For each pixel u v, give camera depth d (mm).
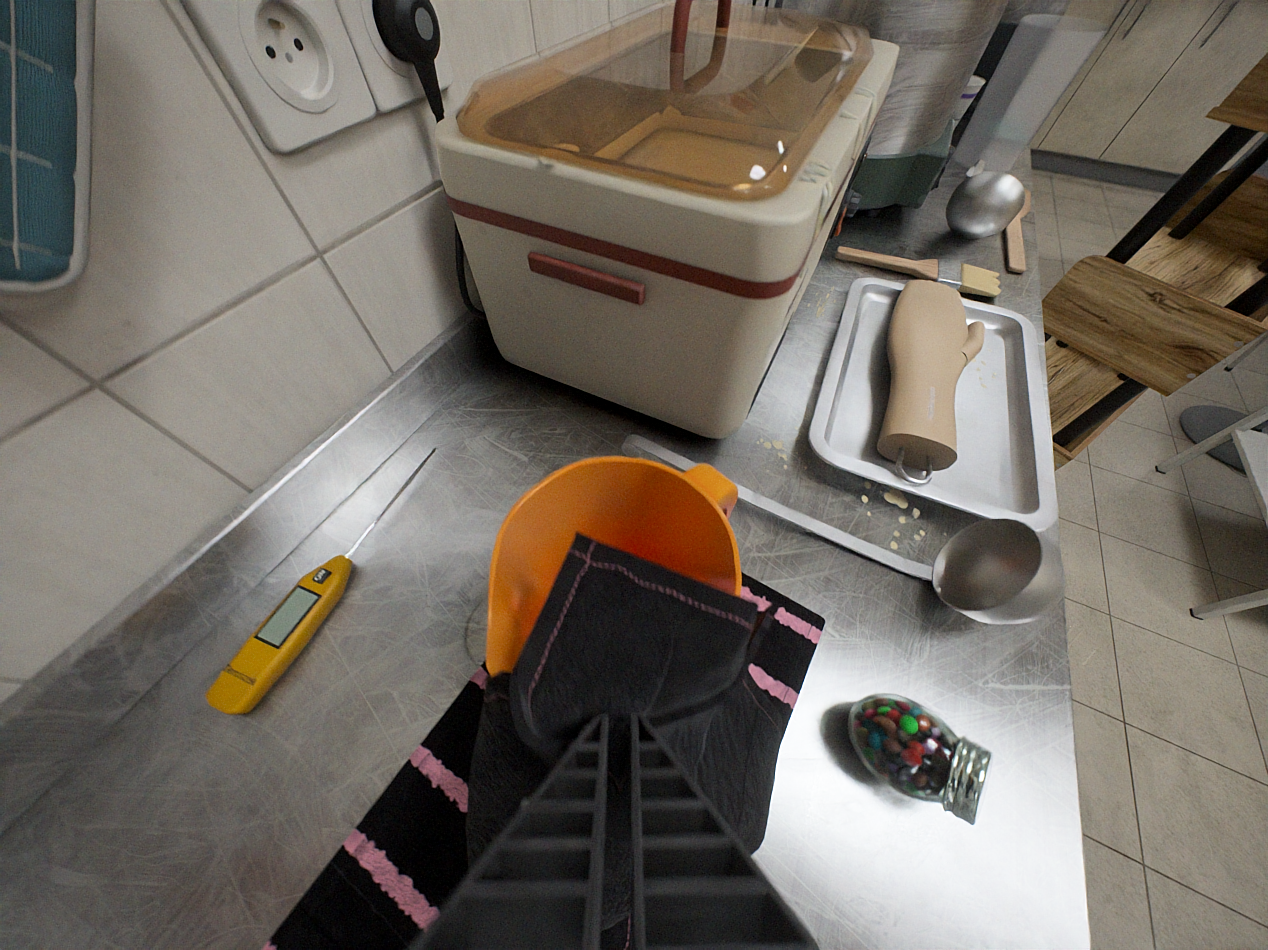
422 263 387
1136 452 1553
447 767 275
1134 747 1038
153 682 299
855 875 251
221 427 293
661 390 385
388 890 242
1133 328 732
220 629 324
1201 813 968
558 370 432
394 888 243
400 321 389
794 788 274
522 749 180
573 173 274
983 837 262
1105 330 762
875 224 689
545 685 158
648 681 162
